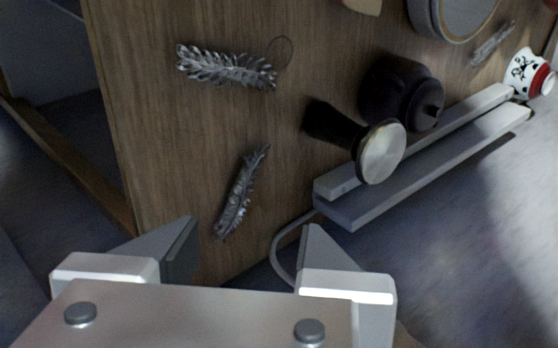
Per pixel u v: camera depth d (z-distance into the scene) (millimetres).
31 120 712
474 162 727
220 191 454
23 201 646
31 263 554
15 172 701
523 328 485
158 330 97
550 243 585
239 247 506
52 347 91
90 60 824
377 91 514
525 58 756
